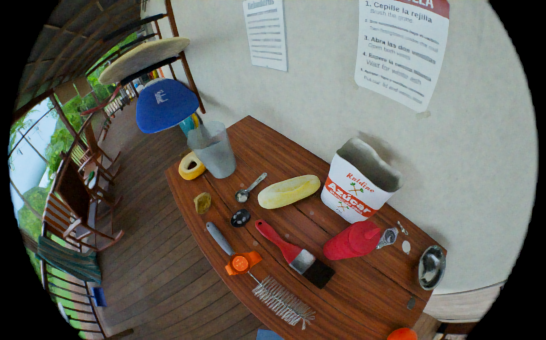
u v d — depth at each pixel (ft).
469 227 0.379
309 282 0.814
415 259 0.704
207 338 1.614
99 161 4.720
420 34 0.315
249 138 1.830
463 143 0.378
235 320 2.109
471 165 0.353
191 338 1.500
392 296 0.569
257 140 1.793
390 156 0.889
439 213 0.657
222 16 1.179
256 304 0.726
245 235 1.097
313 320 0.602
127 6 3.305
